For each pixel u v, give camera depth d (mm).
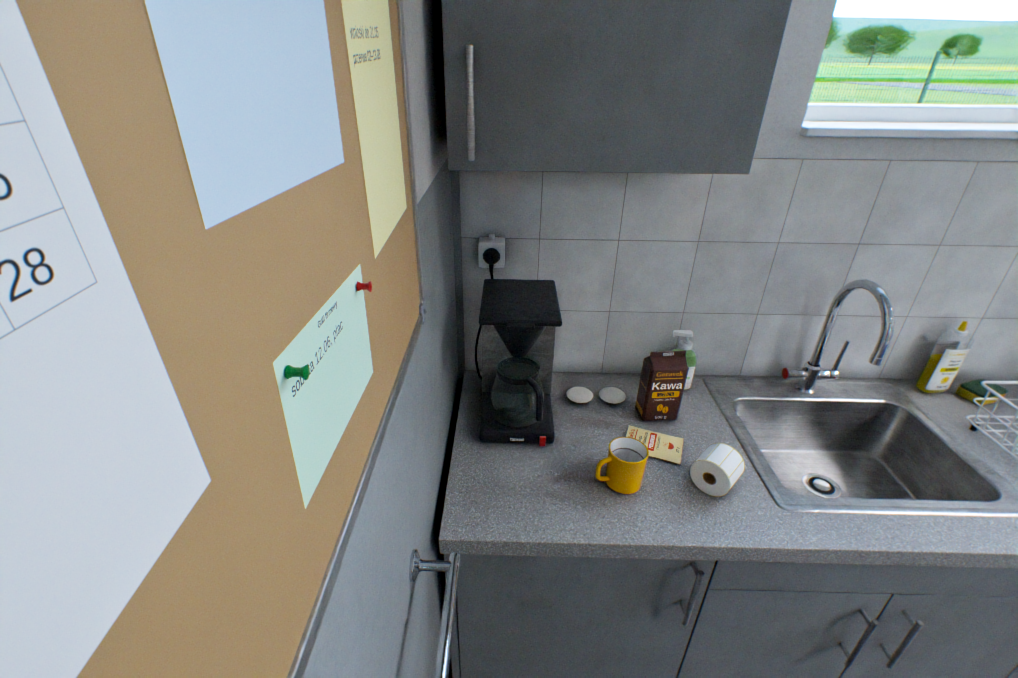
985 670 1199
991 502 1042
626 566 1040
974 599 1068
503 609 1123
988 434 1198
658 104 838
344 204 397
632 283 1321
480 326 1353
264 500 274
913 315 1348
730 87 824
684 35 789
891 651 1169
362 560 509
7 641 132
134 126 174
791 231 1243
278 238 284
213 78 218
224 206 229
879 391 1389
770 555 953
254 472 262
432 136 912
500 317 1056
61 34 145
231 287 237
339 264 388
